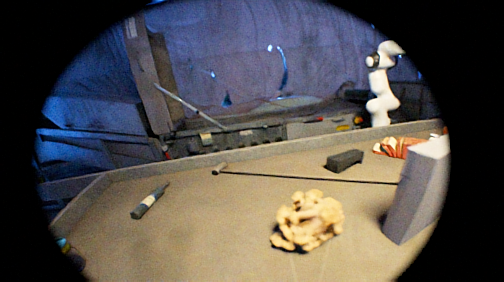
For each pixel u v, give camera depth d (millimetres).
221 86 2790
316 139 881
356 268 305
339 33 2652
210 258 385
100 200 712
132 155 1665
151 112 1433
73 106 1336
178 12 2196
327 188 572
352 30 2643
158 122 1480
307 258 349
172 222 523
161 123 1488
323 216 320
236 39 2504
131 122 1494
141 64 1254
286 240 373
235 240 427
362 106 1794
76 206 597
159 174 881
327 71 2903
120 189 789
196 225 497
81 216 607
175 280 339
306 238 338
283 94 3100
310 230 339
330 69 2890
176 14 2197
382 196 486
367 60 949
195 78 2657
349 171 649
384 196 484
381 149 748
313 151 882
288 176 662
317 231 328
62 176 3011
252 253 384
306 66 2814
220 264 367
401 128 903
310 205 366
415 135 884
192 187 713
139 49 1200
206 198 622
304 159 809
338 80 3027
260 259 366
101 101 1369
